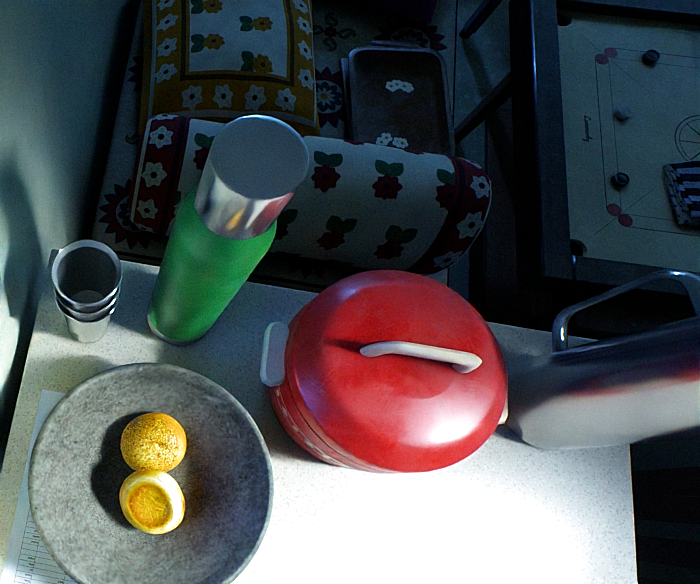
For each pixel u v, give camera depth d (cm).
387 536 53.0
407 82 99.6
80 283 52.3
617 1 102.7
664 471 76.9
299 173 30.3
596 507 53.5
